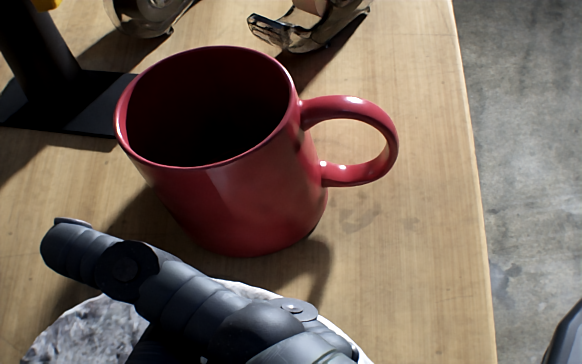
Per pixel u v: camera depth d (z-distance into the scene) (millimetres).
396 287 384
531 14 1686
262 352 162
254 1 523
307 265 400
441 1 494
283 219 382
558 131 1492
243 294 290
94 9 551
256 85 388
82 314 299
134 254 182
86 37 533
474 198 405
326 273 395
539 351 1246
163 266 180
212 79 389
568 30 1641
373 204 414
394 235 401
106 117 479
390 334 370
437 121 438
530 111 1532
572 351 992
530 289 1314
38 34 419
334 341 200
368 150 435
